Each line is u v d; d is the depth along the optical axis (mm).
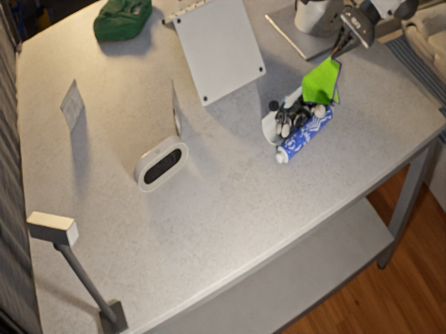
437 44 1501
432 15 1582
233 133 1083
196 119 1132
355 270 1360
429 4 1749
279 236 886
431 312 1428
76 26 1554
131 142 1115
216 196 972
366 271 1595
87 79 1321
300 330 1500
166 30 1421
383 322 1454
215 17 1156
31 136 1197
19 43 1520
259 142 1053
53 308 845
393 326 1435
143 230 942
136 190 1014
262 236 892
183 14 1129
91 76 1327
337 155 994
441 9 1607
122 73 1308
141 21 1451
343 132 1035
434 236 1624
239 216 930
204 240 906
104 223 967
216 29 1159
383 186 1825
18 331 619
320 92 1069
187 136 1099
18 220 953
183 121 1135
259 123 1092
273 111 1025
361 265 1367
